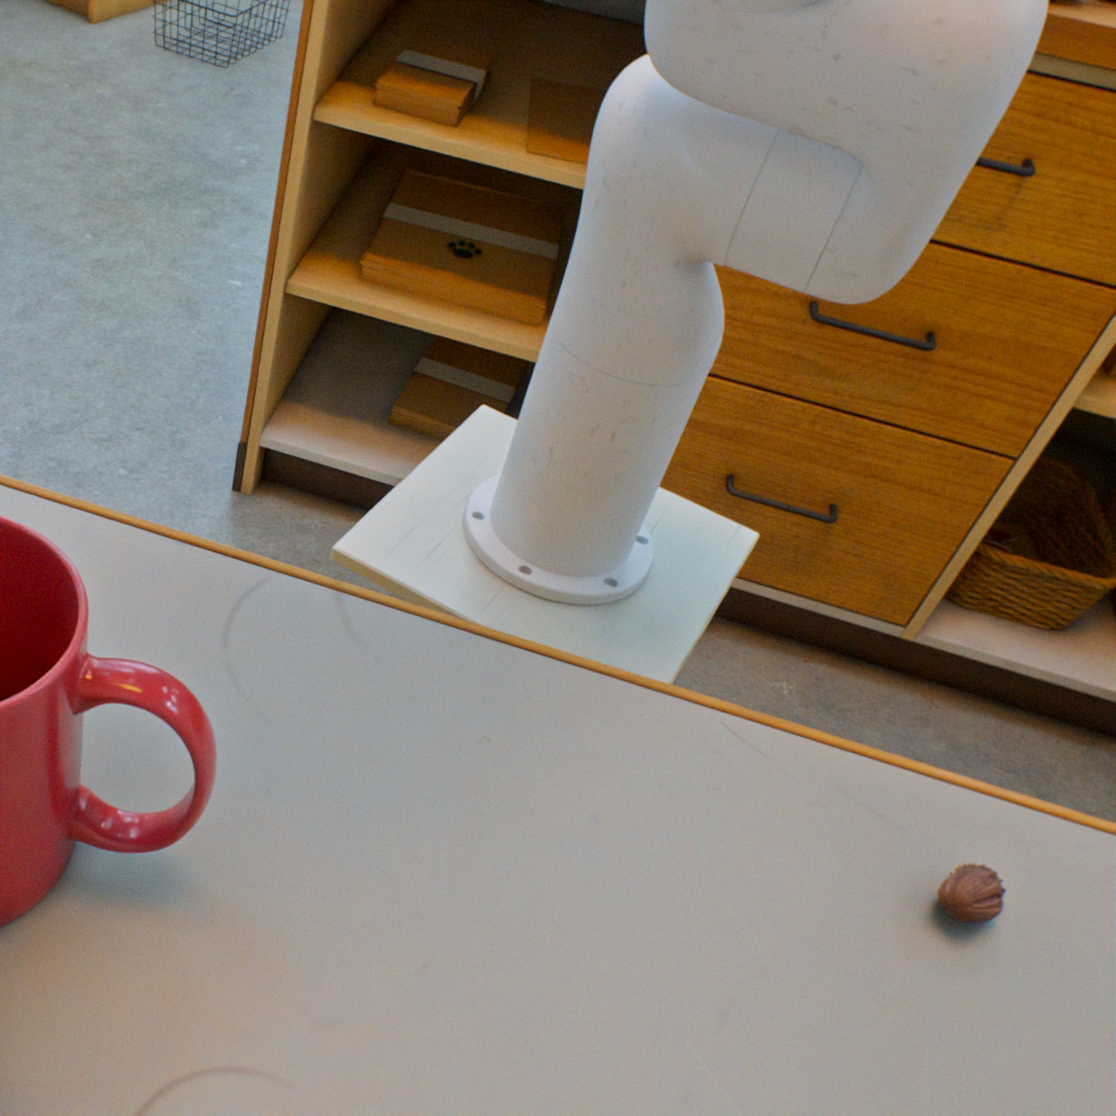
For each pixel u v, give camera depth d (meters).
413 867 0.397
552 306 1.776
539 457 0.740
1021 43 0.479
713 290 0.681
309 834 0.402
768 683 1.804
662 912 0.397
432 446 1.932
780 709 1.767
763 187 0.593
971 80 0.482
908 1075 0.366
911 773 0.458
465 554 0.794
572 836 0.415
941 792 0.453
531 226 1.895
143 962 0.360
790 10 0.495
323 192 1.794
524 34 1.886
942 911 0.412
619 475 0.723
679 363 0.674
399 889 0.390
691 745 0.454
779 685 1.804
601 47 1.889
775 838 0.426
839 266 0.594
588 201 0.652
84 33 3.373
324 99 1.585
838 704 1.790
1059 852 0.439
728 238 0.615
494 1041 0.356
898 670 1.858
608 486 0.729
